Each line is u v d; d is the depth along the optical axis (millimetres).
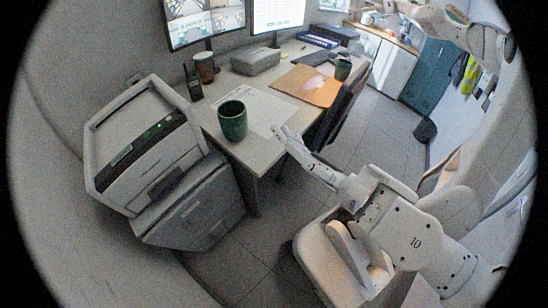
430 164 1258
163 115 396
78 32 172
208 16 531
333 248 624
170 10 390
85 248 182
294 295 735
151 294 303
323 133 696
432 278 89
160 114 398
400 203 167
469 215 105
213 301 603
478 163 110
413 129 1720
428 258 101
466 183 126
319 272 557
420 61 1453
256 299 713
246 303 690
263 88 709
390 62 1753
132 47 441
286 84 728
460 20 545
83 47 235
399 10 381
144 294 272
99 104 434
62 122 274
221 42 811
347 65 706
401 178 1264
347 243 539
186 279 625
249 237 975
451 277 62
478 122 565
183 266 741
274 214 1082
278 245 949
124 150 286
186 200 447
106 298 116
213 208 532
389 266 519
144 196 364
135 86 441
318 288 570
